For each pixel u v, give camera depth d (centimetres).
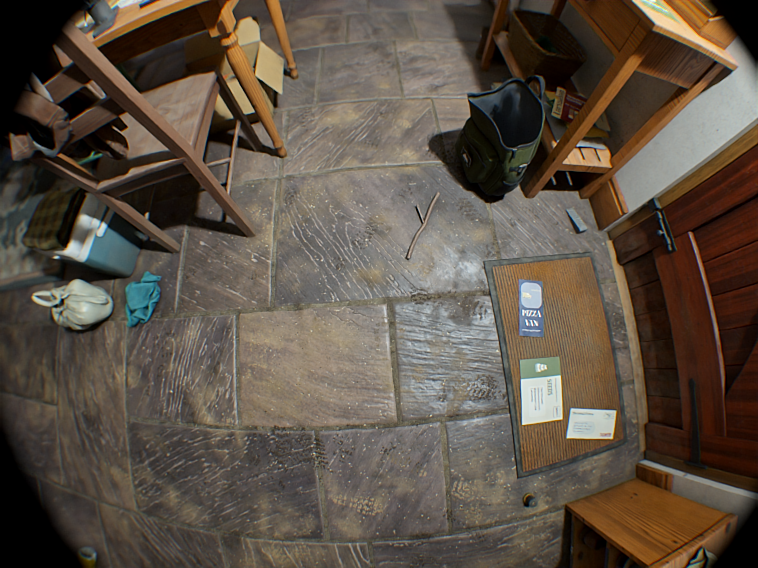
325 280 101.6
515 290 100.9
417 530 79.8
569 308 99.5
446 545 78.2
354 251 104.6
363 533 79.2
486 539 78.7
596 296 100.8
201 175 70.3
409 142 117.9
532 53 89.9
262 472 83.9
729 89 40.7
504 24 149.6
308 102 124.4
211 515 78.2
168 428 85.8
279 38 104.4
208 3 46.9
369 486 83.9
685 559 35.7
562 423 88.8
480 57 133.9
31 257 101.4
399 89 127.2
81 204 72.1
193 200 110.4
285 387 91.7
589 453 85.6
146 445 83.3
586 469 84.6
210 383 91.1
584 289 101.5
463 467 85.8
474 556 76.8
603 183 99.9
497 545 77.9
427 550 77.7
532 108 80.2
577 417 88.8
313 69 131.6
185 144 60.6
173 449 83.8
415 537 79.3
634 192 87.1
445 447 87.9
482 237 106.7
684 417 68.6
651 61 45.0
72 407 84.1
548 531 78.7
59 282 99.3
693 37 34.6
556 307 99.5
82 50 25.0
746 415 45.8
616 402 90.2
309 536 78.2
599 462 85.0
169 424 86.5
